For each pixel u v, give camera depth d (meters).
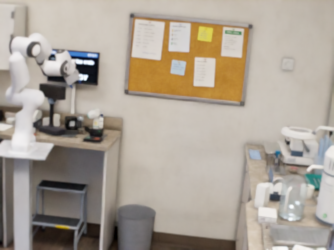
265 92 3.910
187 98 3.959
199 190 4.131
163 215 4.208
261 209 2.569
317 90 3.865
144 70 3.955
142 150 4.107
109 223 4.013
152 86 3.975
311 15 3.749
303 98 3.889
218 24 3.823
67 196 4.260
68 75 3.577
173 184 4.142
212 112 3.985
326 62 3.812
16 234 3.397
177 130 4.044
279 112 3.932
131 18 3.871
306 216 2.627
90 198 4.242
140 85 3.983
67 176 4.222
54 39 3.987
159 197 4.178
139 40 3.907
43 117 4.113
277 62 3.852
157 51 3.909
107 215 3.899
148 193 4.180
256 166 3.432
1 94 4.129
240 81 3.898
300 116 3.921
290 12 3.761
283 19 3.778
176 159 4.095
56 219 3.945
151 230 3.979
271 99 3.917
